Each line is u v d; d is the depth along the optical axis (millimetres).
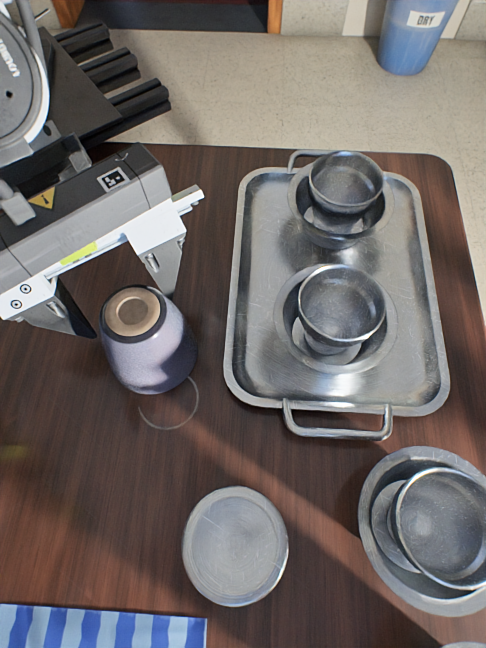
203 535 275
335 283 367
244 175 495
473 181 1490
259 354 392
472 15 1764
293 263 436
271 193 479
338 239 393
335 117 1644
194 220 466
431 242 450
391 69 1744
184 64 1800
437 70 1763
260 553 270
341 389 376
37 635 301
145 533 330
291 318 391
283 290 371
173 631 301
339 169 424
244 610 307
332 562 320
